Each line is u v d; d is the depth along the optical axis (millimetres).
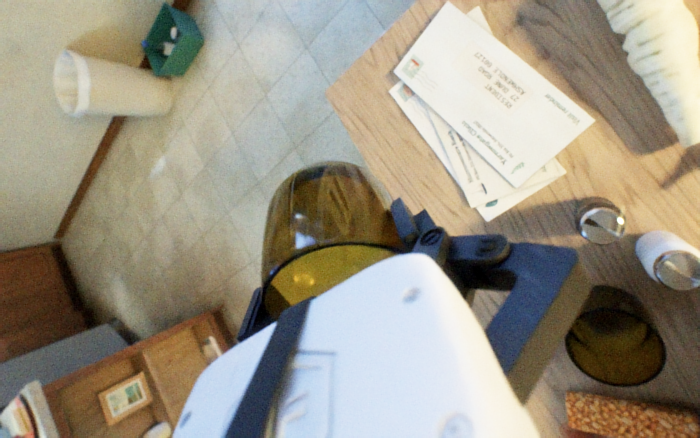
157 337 1648
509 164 397
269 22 1526
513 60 379
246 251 1824
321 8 1372
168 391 1730
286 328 106
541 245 101
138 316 2638
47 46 1622
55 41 1621
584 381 393
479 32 394
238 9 1616
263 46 1564
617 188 352
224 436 77
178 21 1671
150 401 1592
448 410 58
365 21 1278
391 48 464
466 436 54
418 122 456
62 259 3320
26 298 2903
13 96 1757
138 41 1859
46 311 2956
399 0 1198
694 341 334
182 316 2277
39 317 2899
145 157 2248
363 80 494
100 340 2591
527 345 80
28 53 1603
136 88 1802
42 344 2726
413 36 446
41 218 2864
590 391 391
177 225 2150
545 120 371
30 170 2299
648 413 351
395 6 1209
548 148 373
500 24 390
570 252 93
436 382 64
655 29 282
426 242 129
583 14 347
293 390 85
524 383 80
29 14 1457
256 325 159
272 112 1589
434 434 56
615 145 348
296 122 1521
